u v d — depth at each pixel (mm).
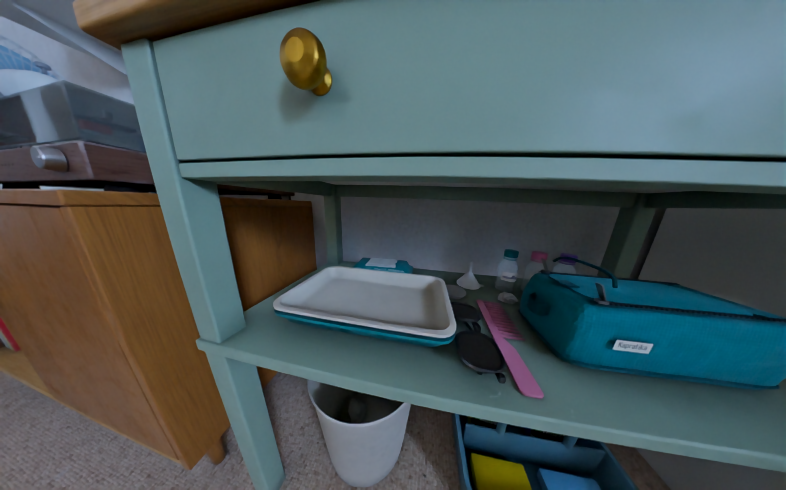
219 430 316
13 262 216
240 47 124
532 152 109
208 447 297
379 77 113
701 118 88
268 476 302
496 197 409
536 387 172
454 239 529
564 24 90
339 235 521
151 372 225
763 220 266
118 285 194
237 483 335
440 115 112
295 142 134
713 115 87
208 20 124
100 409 287
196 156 155
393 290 350
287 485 338
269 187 281
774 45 76
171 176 163
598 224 448
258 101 132
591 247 464
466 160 117
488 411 156
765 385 159
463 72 104
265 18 116
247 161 148
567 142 103
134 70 143
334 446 298
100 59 560
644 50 86
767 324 151
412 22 102
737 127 86
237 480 338
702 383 178
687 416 147
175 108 147
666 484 343
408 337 208
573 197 379
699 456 129
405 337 208
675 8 80
